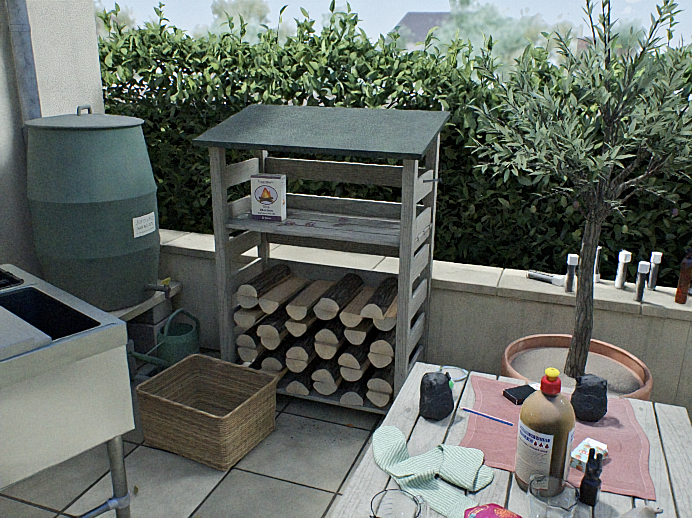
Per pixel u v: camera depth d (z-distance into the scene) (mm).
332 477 2219
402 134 2235
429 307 2684
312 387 2608
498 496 1049
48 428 1573
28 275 2027
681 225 2797
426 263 2561
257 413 2340
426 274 2615
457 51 3057
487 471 1104
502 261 3121
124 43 3445
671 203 2653
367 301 2524
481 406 1322
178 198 3495
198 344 2879
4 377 1457
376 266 2809
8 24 2737
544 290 2516
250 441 2340
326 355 2506
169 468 2254
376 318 2347
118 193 2578
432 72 2979
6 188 2826
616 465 1133
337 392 2615
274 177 2474
